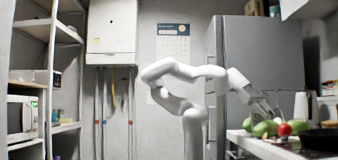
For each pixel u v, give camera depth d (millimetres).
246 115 1522
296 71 1538
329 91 1333
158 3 2356
